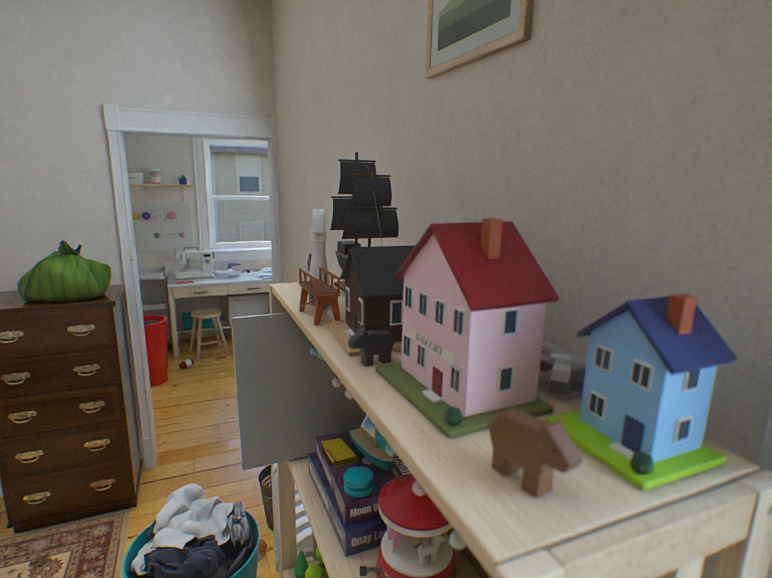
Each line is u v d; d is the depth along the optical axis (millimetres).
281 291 1069
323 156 1904
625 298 624
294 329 1069
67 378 2281
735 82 482
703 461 426
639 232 598
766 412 479
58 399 2286
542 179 752
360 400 565
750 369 489
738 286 494
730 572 425
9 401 2207
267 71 2720
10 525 2337
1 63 2256
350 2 1491
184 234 5020
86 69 2389
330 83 1746
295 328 1069
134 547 1660
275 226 2916
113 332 2327
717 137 503
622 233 621
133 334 2738
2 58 2254
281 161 2715
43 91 2342
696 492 400
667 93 550
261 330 1040
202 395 3939
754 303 481
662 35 551
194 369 4467
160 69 2514
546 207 749
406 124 1188
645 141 581
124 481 2497
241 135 2722
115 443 2435
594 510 371
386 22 1253
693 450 442
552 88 718
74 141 2436
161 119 2551
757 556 420
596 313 671
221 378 4278
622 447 440
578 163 681
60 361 2253
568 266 714
